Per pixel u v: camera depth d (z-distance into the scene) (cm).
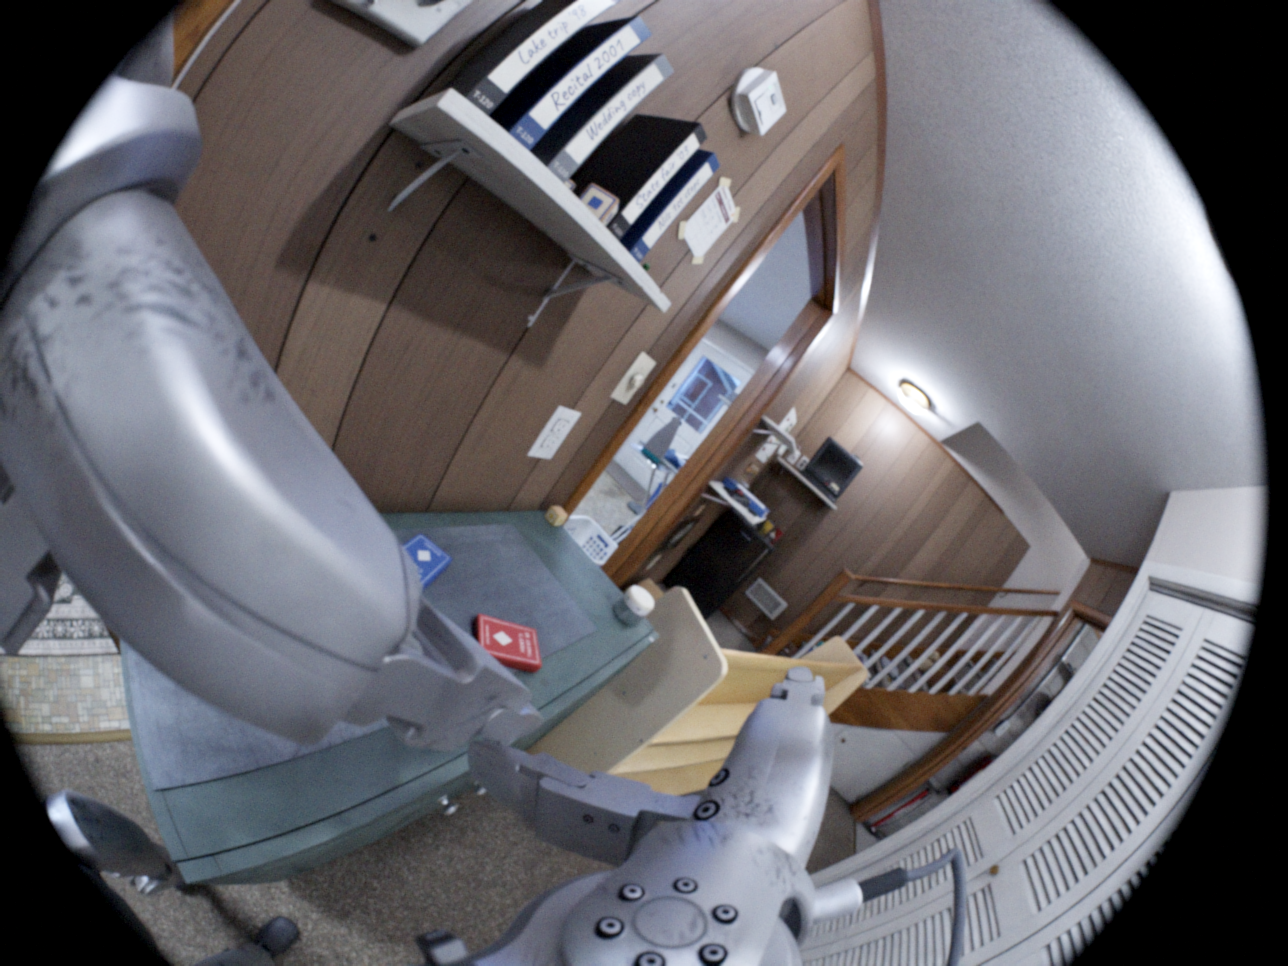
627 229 33.9
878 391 260.1
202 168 8.4
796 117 44.2
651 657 84.3
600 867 84.1
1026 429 114.5
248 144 10.4
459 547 58.2
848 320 173.9
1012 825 35.1
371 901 39.6
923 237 89.7
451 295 37.7
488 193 31.0
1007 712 123.7
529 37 12.7
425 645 6.6
